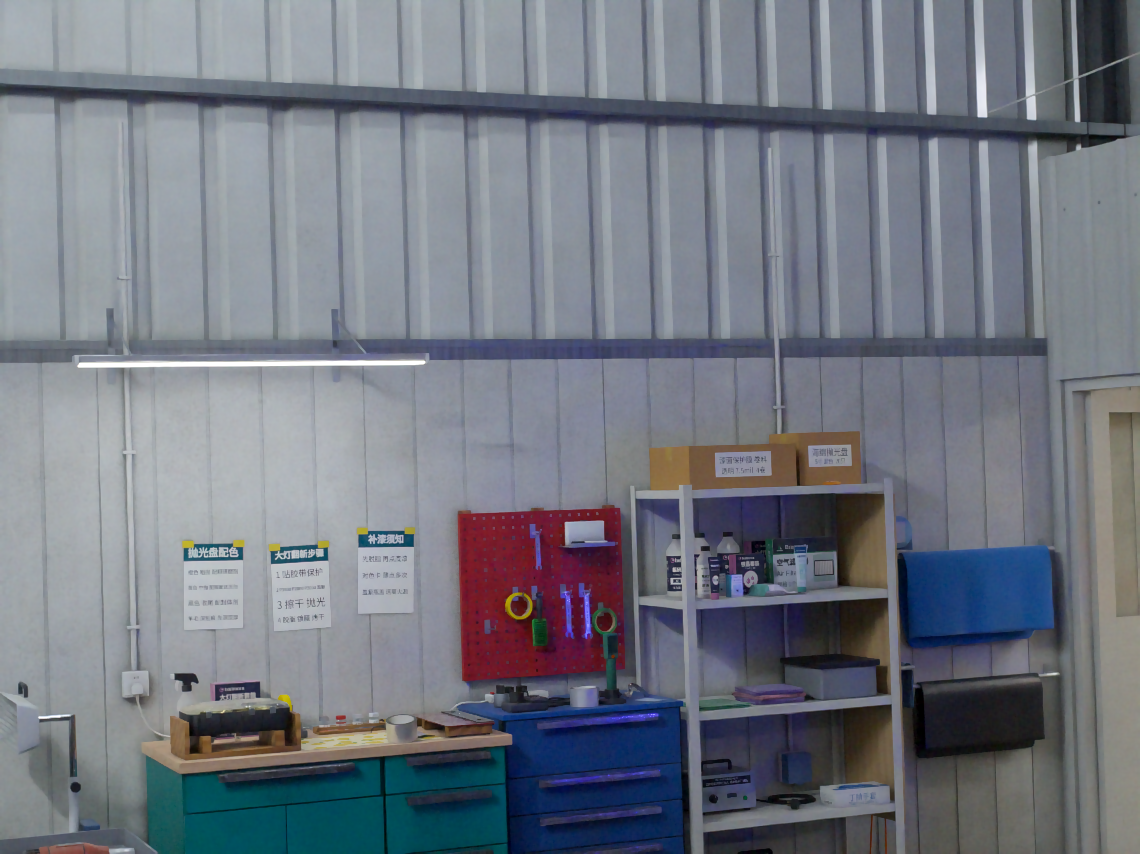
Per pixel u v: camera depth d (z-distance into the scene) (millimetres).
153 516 6966
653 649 7705
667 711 7188
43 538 6821
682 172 7910
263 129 7248
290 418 7170
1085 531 8361
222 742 6833
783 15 8113
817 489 7479
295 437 7175
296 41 7307
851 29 8238
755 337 8015
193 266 7131
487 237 7586
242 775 6418
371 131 7409
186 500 7014
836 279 8176
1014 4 8595
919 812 8151
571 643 7519
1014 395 8400
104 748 6875
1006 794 8319
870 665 7587
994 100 8505
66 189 6992
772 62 8101
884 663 7680
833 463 7634
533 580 7467
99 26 7028
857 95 8239
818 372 8031
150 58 7103
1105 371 8125
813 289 8127
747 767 7852
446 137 7524
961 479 8282
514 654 7427
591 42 7804
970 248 8433
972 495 8301
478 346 7458
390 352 7325
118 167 7038
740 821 7307
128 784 6903
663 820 7168
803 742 7950
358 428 7269
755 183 8038
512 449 7506
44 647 6807
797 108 8037
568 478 7588
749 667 7866
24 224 6904
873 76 8305
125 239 6939
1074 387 8342
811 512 7998
